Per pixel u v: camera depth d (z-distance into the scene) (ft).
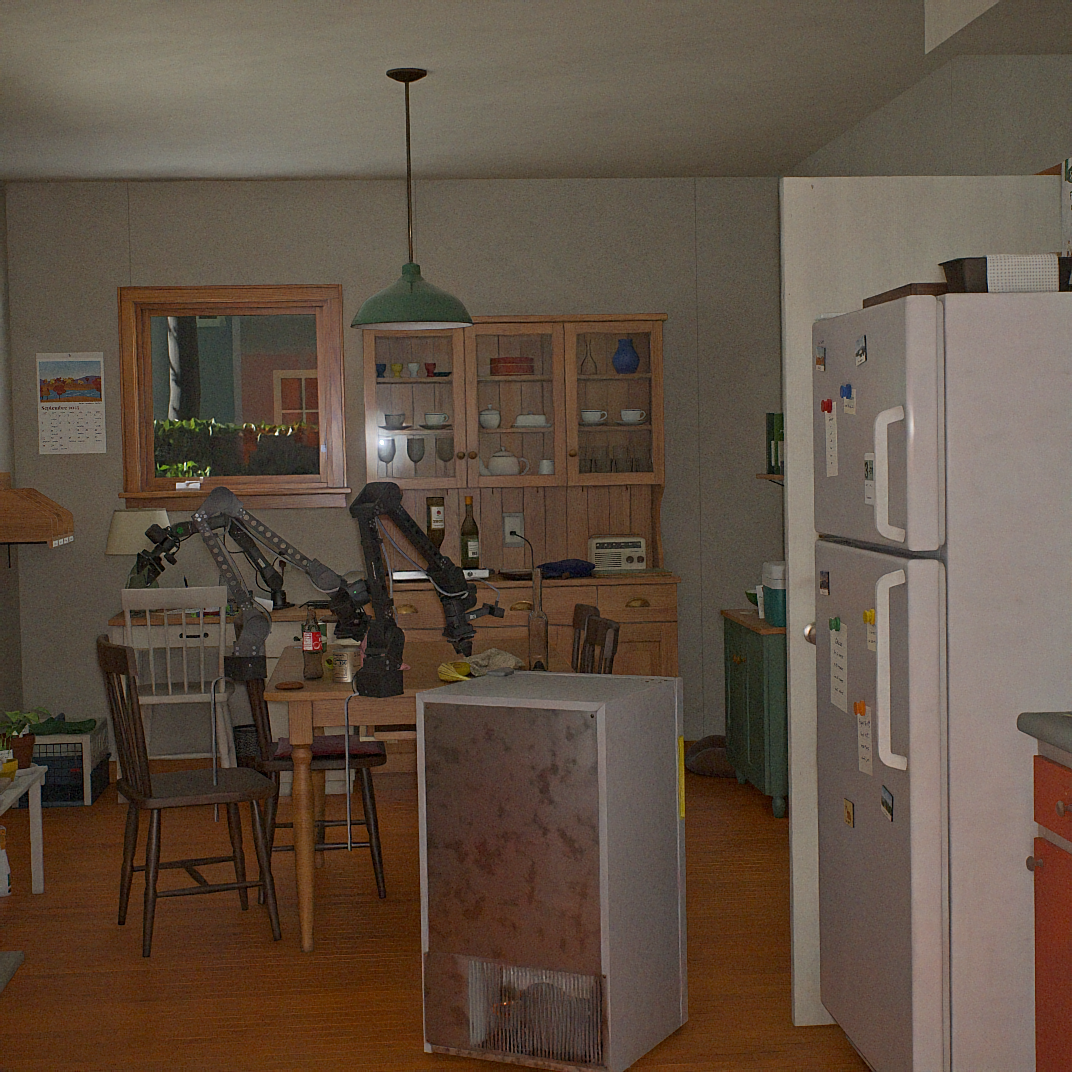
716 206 26.146
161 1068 13.806
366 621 17.713
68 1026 14.863
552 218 25.949
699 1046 14.058
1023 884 11.383
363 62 17.827
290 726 16.722
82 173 24.560
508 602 24.648
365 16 15.922
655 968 13.917
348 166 24.420
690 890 18.932
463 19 16.109
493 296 25.929
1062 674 11.340
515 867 13.466
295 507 25.780
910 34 17.076
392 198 25.739
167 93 19.176
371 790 18.864
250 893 19.190
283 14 15.787
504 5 15.625
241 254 25.592
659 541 25.740
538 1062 13.454
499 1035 13.595
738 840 21.243
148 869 16.852
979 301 11.182
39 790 19.311
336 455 25.789
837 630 12.973
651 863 13.839
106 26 16.099
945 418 11.229
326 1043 14.308
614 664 24.819
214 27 16.221
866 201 14.107
